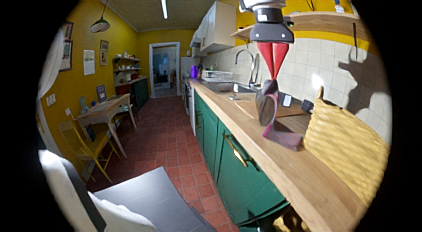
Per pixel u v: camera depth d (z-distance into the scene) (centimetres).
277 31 12.5
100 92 91.2
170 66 491.3
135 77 229.9
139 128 172.8
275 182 15.5
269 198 20.7
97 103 90.9
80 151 39.8
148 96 349.3
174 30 267.7
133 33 186.1
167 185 21.1
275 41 15.3
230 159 46.0
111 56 118.0
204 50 160.3
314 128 16.4
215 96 55.3
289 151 18.9
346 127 8.1
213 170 76.0
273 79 22.0
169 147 138.9
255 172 28.6
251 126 28.6
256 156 21.4
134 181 19.2
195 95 111.5
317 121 15.5
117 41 121.1
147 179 21.2
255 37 16.5
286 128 27.7
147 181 20.6
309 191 9.2
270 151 19.3
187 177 99.2
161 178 22.6
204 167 114.0
